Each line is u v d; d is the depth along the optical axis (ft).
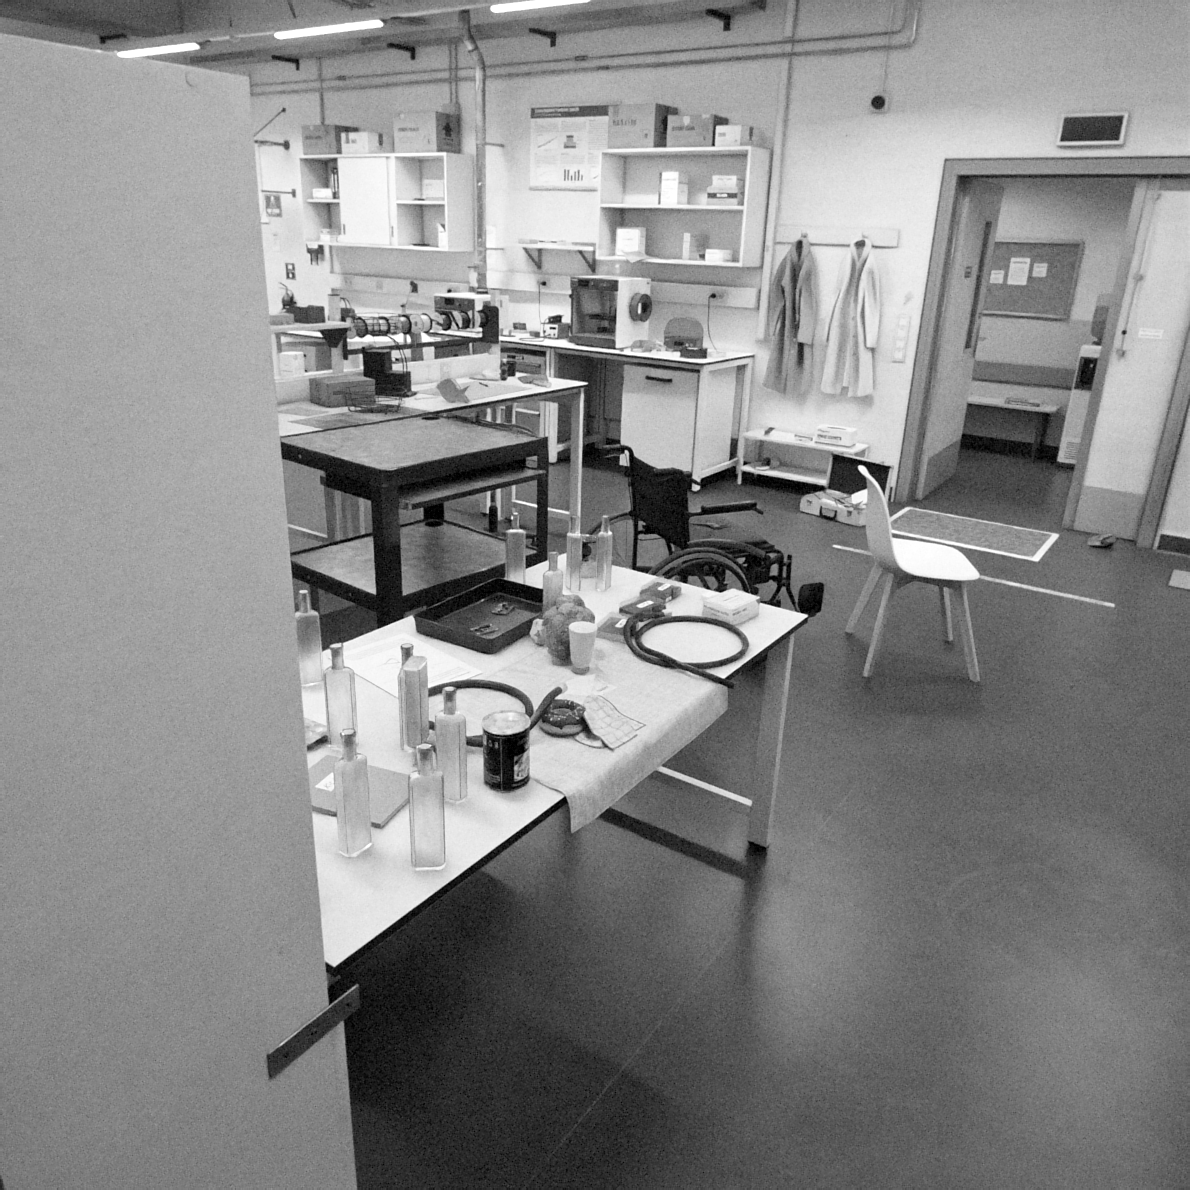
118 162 2.616
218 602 3.211
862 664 13.184
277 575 3.390
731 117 21.258
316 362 28.003
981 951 7.888
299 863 3.810
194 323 2.909
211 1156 3.779
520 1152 6.023
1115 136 17.201
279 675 3.503
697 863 8.866
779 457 22.863
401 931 7.875
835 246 20.732
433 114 24.657
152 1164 3.537
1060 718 11.866
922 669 13.097
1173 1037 7.092
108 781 3.024
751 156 20.182
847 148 20.031
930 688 12.543
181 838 3.307
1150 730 11.649
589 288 22.115
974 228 20.385
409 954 7.629
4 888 2.822
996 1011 7.274
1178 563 17.996
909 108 19.143
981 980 7.576
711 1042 6.899
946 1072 6.720
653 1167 5.958
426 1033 6.887
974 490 22.852
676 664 6.985
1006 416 27.158
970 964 7.741
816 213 20.770
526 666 7.035
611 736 6.038
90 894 3.063
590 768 5.714
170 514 2.989
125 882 3.161
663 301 23.488
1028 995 7.441
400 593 8.882
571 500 17.962
